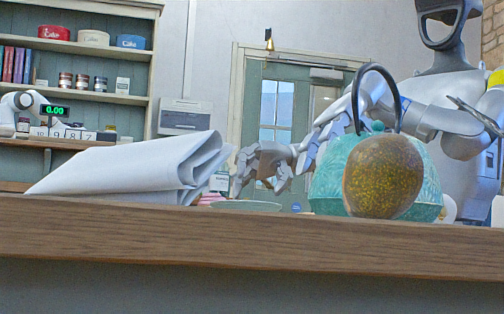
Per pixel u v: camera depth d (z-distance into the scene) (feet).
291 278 1.852
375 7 17.565
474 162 4.345
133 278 1.760
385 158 2.006
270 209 3.043
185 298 1.785
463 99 4.395
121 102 15.434
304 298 1.855
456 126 3.924
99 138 9.229
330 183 2.760
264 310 1.828
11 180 8.310
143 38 15.293
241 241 1.582
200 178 2.520
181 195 2.643
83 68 15.512
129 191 2.564
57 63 15.395
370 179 2.017
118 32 15.758
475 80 4.408
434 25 17.891
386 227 1.663
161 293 1.773
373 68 2.884
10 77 14.525
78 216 1.507
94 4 14.922
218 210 1.581
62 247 1.493
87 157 2.909
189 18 16.362
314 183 2.862
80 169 2.819
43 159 8.413
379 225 1.659
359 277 1.895
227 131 16.358
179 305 1.780
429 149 4.492
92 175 2.636
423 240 1.681
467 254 1.704
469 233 1.710
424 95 4.575
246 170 4.800
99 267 1.744
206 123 16.118
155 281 1.772
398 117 3.176
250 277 1.828
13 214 1.477
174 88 16.234
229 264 1.571
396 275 1.662
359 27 17.418
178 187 2.456
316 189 2.826
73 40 15.518
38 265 1.712
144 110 15.732
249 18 16.795
